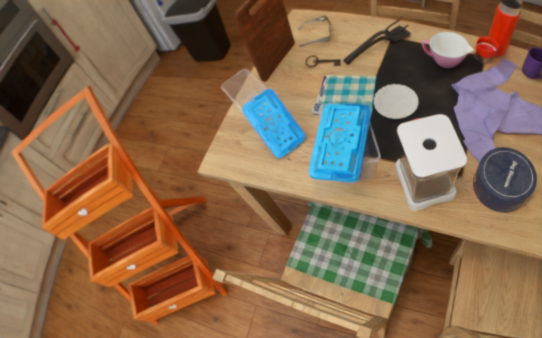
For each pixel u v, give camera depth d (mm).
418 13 1448
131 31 1724
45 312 1602
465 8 2318
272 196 1844
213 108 2019
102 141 1900
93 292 1662
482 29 2248
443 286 1725
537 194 1051
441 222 1019
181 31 1811
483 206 1036
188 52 2187
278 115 1119
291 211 1821
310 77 1168
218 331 1636
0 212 1094
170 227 1335
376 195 1039
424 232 1394
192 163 1903
